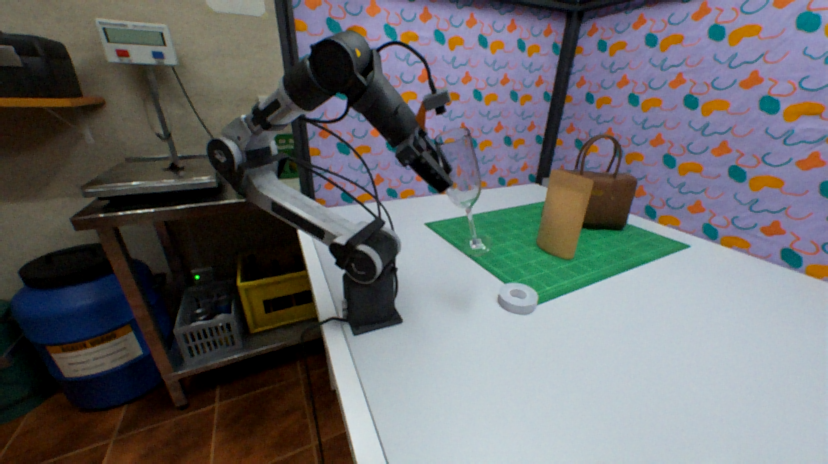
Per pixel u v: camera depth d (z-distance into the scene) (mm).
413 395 421
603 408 411
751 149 788
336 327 542
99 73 1171
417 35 968
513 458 352
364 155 1050
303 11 830
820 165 692
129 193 959
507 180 1347
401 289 644
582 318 575
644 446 367
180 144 1361
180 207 960
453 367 466
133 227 1404
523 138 1292
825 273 710
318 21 851
